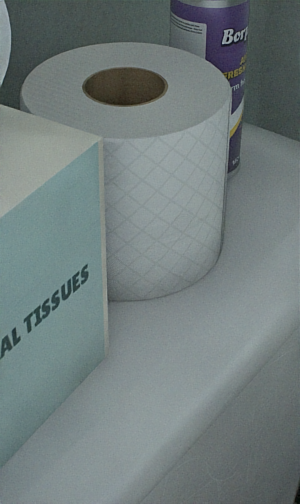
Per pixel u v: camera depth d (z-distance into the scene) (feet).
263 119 2.986
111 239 1.549
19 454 1.364
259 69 2.878
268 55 2.846
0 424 1.302
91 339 1.458
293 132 2.941
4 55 1.300
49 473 1.338
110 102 1.658
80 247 1.331
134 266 1.584
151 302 1.636
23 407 1.344
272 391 1.894
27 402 1.349
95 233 1.355
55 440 1.387
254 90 2.903
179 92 1.556
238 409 1.752
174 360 1.526
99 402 1.449
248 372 1.585
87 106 1.517
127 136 1.442
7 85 1.928
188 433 1.461
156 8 2.279
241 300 1.646
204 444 1.669
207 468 1.744
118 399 1.454
